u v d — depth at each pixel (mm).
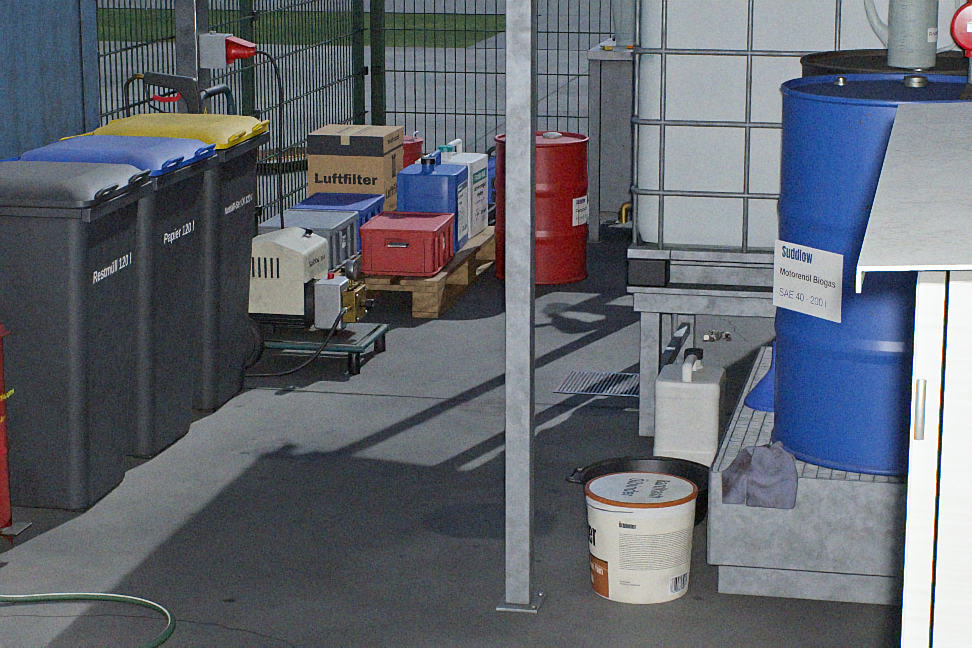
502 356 7670
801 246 5131
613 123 9653
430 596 5267
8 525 5675
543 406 7003
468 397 7116
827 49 6283
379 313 8356
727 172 6421
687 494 5215
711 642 4966
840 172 5007
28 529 5776
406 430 6725
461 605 5206
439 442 6593
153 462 6388
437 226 8387
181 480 6210
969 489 1523
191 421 6831
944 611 1546
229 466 6347
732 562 5167
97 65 7206
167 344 6418
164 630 5000
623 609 5177
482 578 5393
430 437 6647
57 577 5405
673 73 6392
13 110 6594
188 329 6571
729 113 6383
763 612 5156
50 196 5650
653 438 6633
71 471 5865
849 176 4994
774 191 6404
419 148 10276
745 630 5040
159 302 6318
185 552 5591
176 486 6154
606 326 8132
